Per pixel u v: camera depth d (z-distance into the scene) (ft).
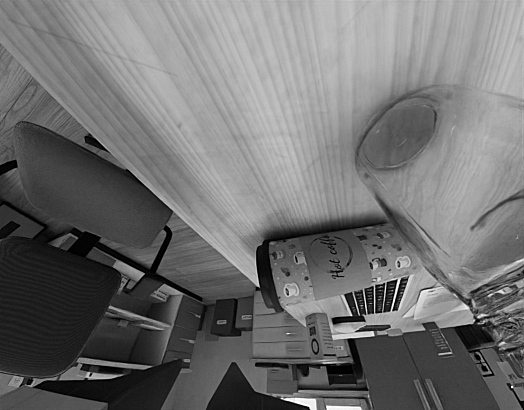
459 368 3.887
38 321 1.575
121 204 1.761
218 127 0.407
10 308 1.488
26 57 0.312
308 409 0.174
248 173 0.496
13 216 4.104
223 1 0.264
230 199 0.570
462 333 5.058
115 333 6.039
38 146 1.332
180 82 0.345
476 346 3.994
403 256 0.490
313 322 1.498
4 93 2.341
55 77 0.338
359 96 0.352
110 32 0.290
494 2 0.238
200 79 0.341
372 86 0.338
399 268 0.492
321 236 0.595
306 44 0.298
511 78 0.307
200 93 0.358
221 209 0.605
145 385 0.223
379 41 0.289
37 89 2.316
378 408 4.049
